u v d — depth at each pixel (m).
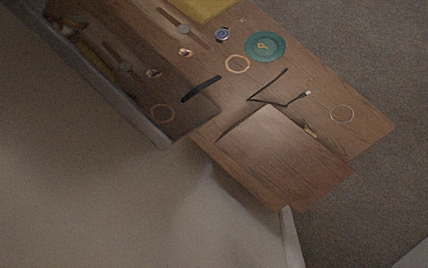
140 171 0.499
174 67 0.822
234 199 0.704
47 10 0.390
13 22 0.627
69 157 0.398
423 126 1.608
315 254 1.528
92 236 0.322
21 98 0.430
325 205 1.557
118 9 0.842
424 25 1.677
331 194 1.564
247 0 0.846
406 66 1.648
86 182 0.382
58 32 0.351
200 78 0.818
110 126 0.554
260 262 0.545
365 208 1.556
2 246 0.253
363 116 0.807
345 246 1.533
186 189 0.567
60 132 0.429
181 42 0.830
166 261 0.372
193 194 0.571
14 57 0.511
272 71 0.821
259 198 0.780
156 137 0.331
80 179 0.379
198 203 0.556
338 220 1.548
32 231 0.280
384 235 1.540
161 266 0.360
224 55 0.826
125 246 0.344
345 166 0.653
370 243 1.535
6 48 0.517
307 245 1.533
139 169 0.502
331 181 0.649
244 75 0.820
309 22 1.677
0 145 0.334
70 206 0.333
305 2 1.691
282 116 0.666
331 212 1.553
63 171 0.369
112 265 0.312
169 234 0.418
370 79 1.639
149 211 0.427
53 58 0.620
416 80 1.638
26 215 0.288
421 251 1.475
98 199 0.373
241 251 0.527
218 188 0.688
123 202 0.402
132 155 0.524
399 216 1.551
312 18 1.680
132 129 0.614
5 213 0.276
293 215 1.551
